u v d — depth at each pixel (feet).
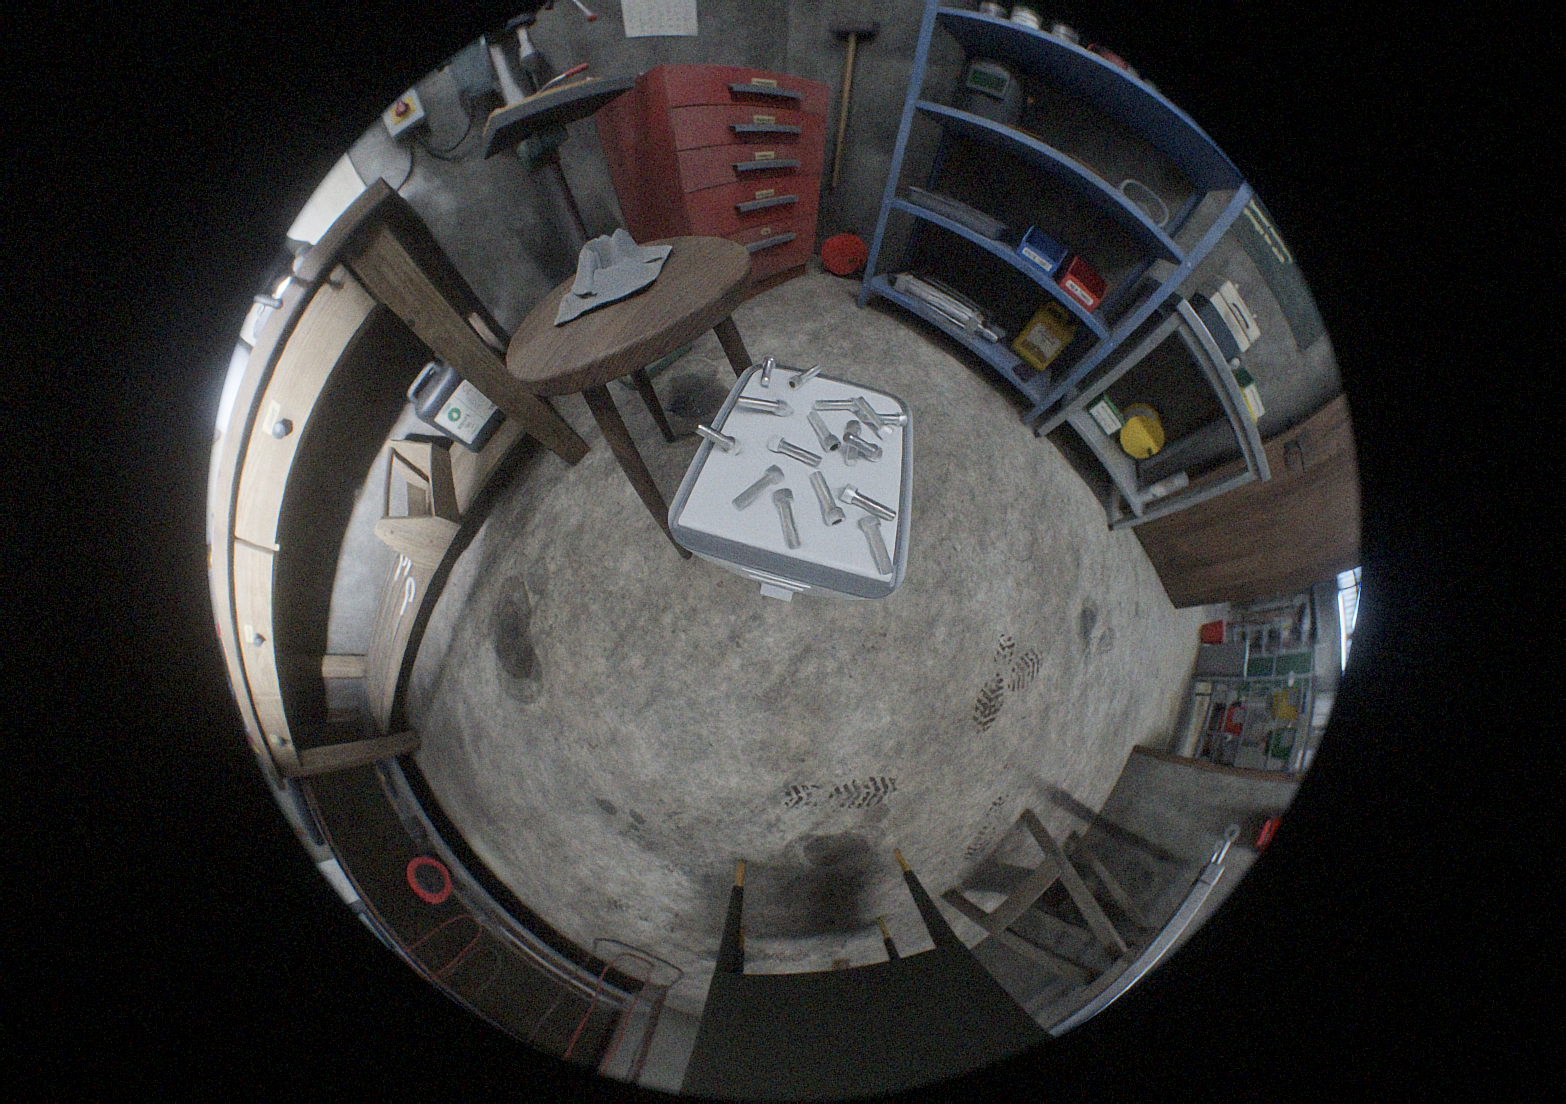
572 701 1.769
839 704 1.890
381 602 1.122
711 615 2.060
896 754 1.754
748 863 1.377
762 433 0.971
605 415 0.833
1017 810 1.421
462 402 1.273
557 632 1.937
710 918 1.026
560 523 2.217
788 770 1.718
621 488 2.327
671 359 2.691
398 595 1.206
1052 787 1.449
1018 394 2.908
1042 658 1.951
